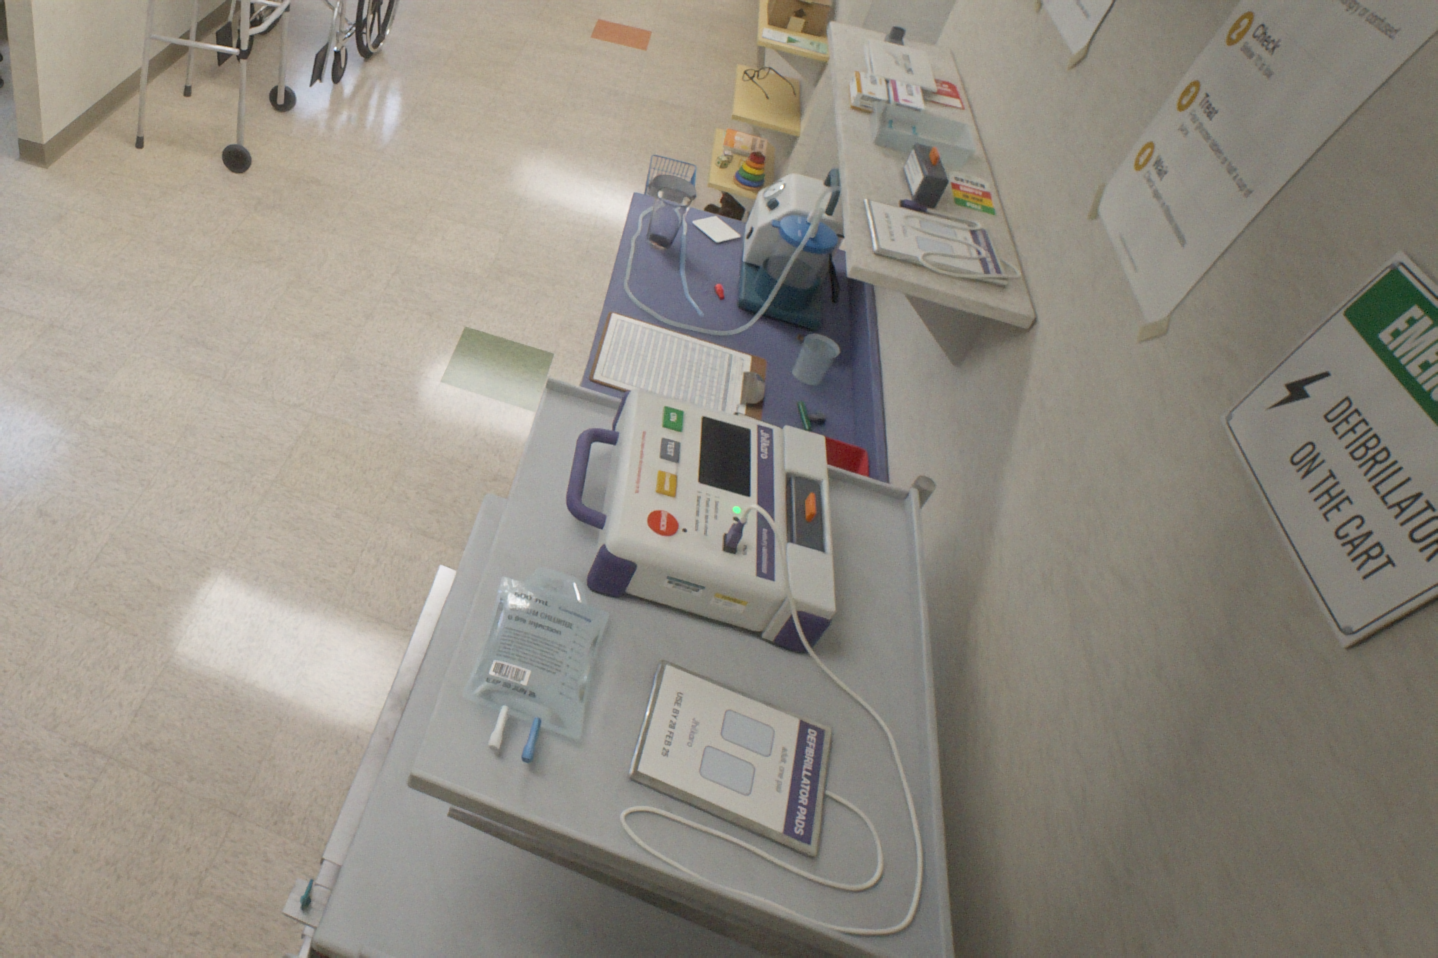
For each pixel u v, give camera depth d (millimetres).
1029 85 1424
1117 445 939
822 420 1739
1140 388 929
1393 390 651
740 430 1146
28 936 1881
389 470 2860
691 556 1005
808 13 3224
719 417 1163
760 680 982
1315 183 784
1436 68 713
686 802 880
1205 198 915
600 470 1201
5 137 4219
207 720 2259
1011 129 1448
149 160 4102
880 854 839
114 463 2848
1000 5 1645
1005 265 1274
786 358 1886
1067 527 982
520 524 1135
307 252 3648
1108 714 826
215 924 1914
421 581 2570
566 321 3397
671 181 3795
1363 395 672
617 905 1089
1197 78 988
